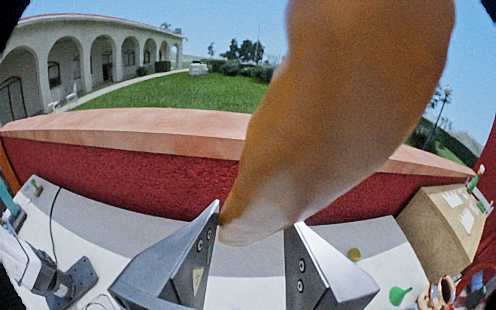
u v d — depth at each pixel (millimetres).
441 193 350
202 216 83
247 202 58
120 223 287
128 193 319
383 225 397
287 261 86
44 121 203
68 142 209
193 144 245
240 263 286
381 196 391
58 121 215
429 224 301
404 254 294
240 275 263
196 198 333
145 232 292
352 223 404
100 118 251
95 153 248
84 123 223
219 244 315
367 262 292
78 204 270
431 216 302
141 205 345
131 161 268
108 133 216
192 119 289
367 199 388
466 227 184
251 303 216
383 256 301
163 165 278
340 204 383
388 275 249
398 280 228
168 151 249
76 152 239
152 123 254
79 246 186
